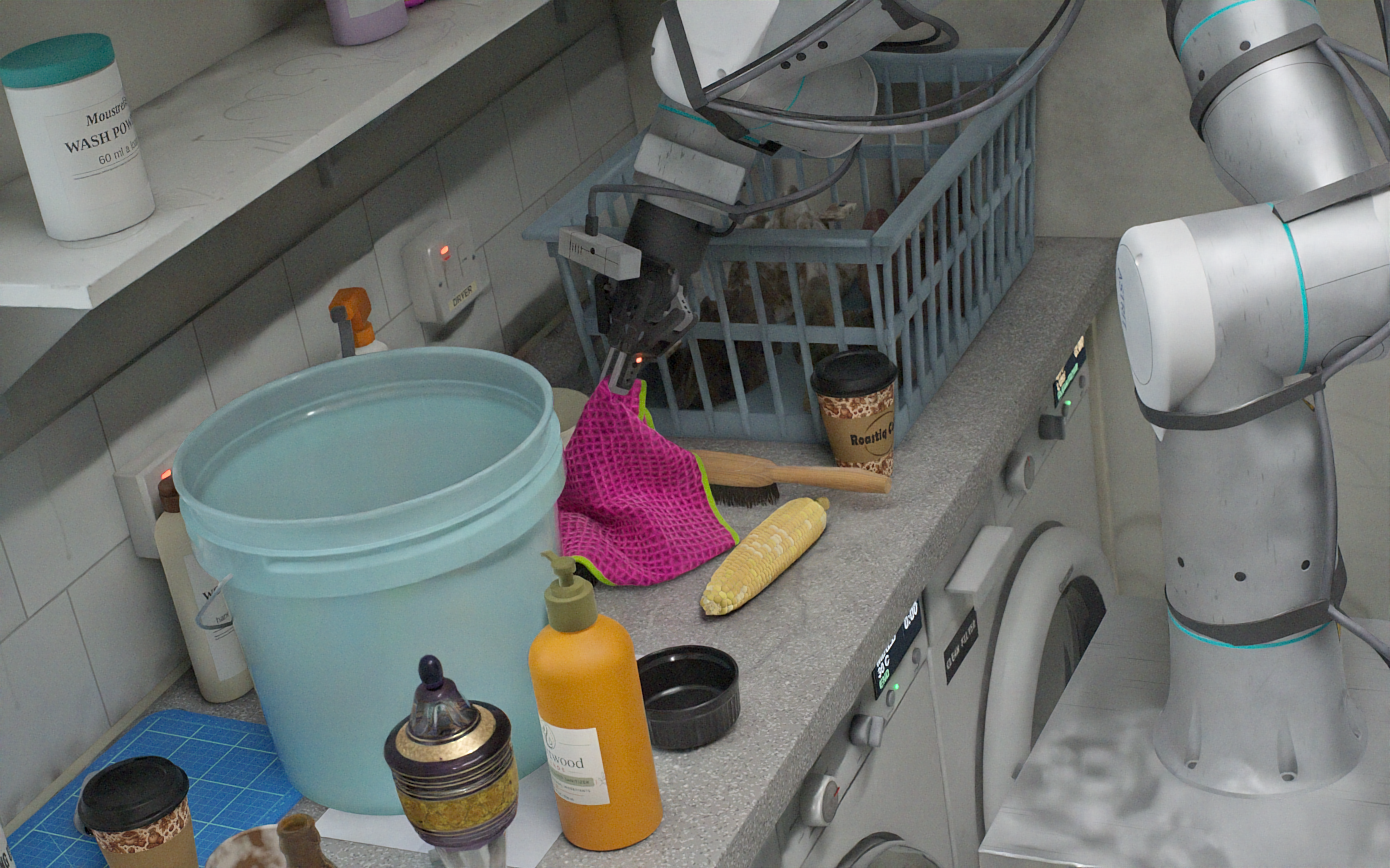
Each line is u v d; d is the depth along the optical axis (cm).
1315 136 154.2
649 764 171.8
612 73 277.9
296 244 220.7
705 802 176.1
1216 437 153.3
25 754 189.3
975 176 238.3
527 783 182.2
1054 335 243.0
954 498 214.2
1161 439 158.2
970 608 236.1
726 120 188.0
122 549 199.3
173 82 203.5
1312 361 152.0
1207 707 164.3
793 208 261.1
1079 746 173.3
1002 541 233.2
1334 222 150.1
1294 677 161.3
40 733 190.8
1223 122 158.1
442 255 237.8
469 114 249.8
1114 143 259.4
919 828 225.2
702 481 213.6
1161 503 161.7
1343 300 149.1
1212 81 158.8
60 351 191.9
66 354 192.6
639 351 204.0
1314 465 155.1
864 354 218.2
